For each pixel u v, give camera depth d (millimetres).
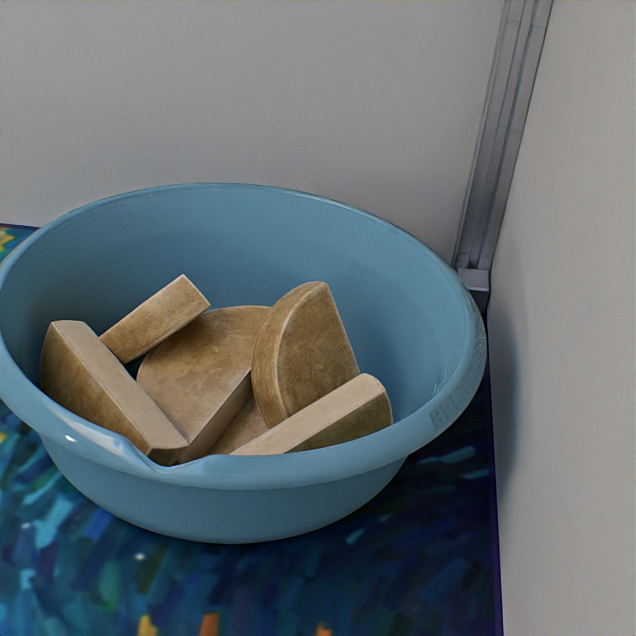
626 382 578
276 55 988
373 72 993
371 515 873
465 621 807
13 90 1020
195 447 828
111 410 806
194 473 714
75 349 838
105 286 937
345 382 864
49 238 880
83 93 1019
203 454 843
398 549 850
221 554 833
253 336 867
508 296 960
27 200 1090
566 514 667
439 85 997
